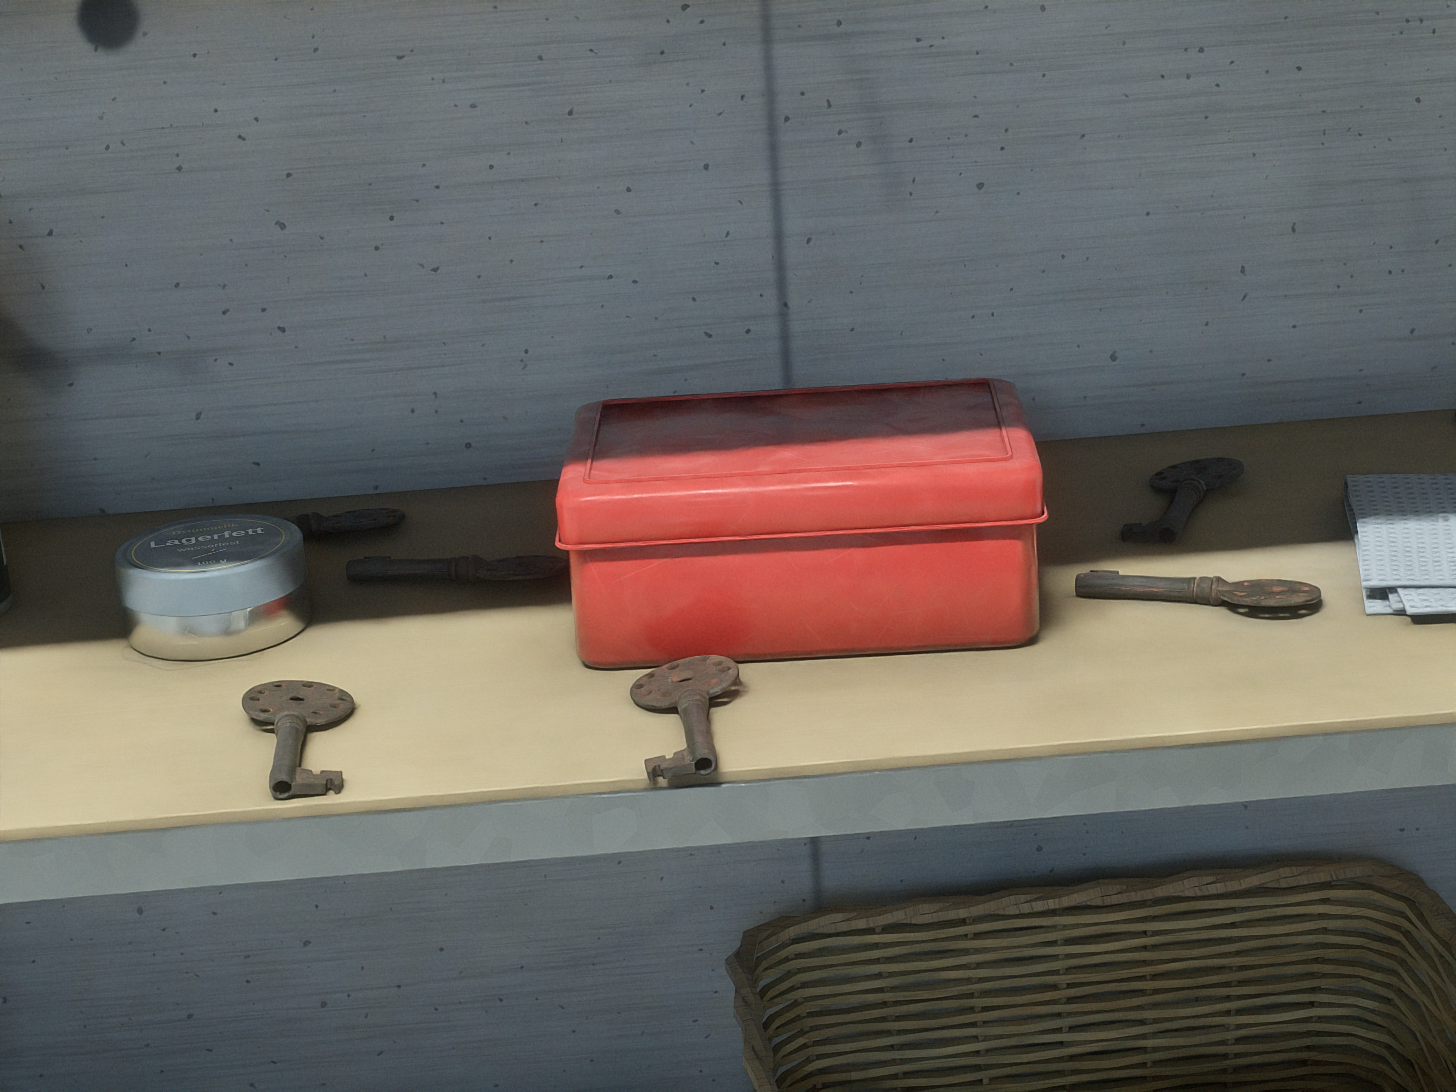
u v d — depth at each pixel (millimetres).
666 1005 1531
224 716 1141
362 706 1141
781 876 1509
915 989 1435
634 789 1058
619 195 1379
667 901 1510
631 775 1058
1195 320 1416
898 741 1072
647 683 1130
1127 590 1193
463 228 1381
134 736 1127
